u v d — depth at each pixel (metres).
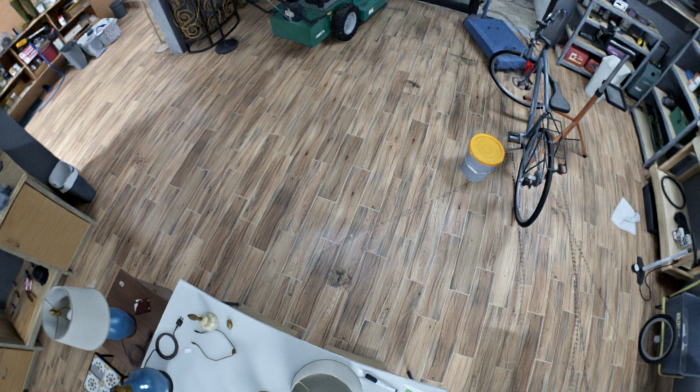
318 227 2.040
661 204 1.891
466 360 1.627
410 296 1.827
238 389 0.951
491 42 2.767
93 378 1.033
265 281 1.867
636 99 2.741
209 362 0.992
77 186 1.902
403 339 1.704
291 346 1.038
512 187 2.179
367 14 2.968
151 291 1.222
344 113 2.494
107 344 1.080
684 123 1.767
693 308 1.365
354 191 2.163
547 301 1.769
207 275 1.873
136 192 2.160
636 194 2.148
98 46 3.089
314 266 1.918
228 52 2.926
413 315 1.771
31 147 1.575
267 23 3.184
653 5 1.917
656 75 2.346
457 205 2.111
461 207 2.104
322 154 2.306
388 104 2.544
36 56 2.644
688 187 1.862
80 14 3.072
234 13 3.050
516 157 2.308
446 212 2.088
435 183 2.193
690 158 1.879
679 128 1.837
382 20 3.178
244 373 0.982
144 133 2.447
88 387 1.005
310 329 1.734
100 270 1.843
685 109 1.993
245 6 3.425
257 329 1.063
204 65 2.858
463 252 1.953
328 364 0.948
